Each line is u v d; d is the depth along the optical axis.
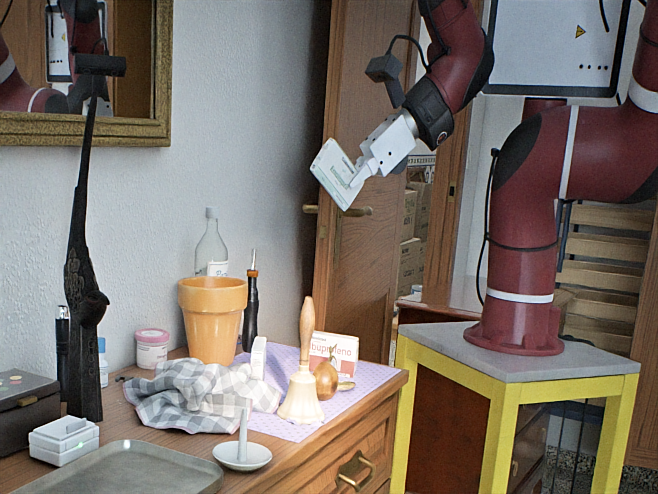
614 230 3.390
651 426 2.845
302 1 1.925
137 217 1.506
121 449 1.132
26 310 1.294
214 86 1.657
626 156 1.399
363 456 1.493
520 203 1.536
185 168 1.616
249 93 1.784
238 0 1.681
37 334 1.325
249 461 1.116
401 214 2.601
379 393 1.468
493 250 1.624
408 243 7.245
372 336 2.482
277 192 1.980
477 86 1.483
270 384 1.468
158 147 1.526
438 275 3.506
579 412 3.294
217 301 1.483
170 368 1.350
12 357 1.284
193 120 1.612
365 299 2.268
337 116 1.759
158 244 1.580
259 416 1.304
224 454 1.133
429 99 1.476
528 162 1.482
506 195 1.547
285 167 1.994
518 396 1.494
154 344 1.510
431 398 2.820
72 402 1.252
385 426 1.600
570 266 3.434
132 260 1.515
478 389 1.555
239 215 1.836
